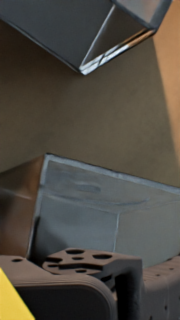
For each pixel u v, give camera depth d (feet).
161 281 0.823
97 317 0.685
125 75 1.466
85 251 0.762
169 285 0.832
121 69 1.465
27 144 1.357
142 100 1.473
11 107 1.355
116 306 0.713
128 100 1.460
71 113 1.404
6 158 1.336
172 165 1.478
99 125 1.424
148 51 1.498
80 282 0.682
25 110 1.366
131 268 0.760
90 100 1.425
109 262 0.723
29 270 0.706
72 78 1.417
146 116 1.471
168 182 1.468
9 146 1.342
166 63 1.511
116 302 0.713
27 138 1.359
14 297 0.598
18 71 1.373
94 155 1.410
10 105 1.355
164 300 0.823
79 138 1.402
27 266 0.718
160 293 0.814
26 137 1.358
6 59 1.366
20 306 0.598
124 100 1.456
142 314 0.782
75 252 0.771
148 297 0.792
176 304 0.848
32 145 1.361
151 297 0.797
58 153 1.380
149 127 1.470
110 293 0.688
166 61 1.512
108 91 1.445
